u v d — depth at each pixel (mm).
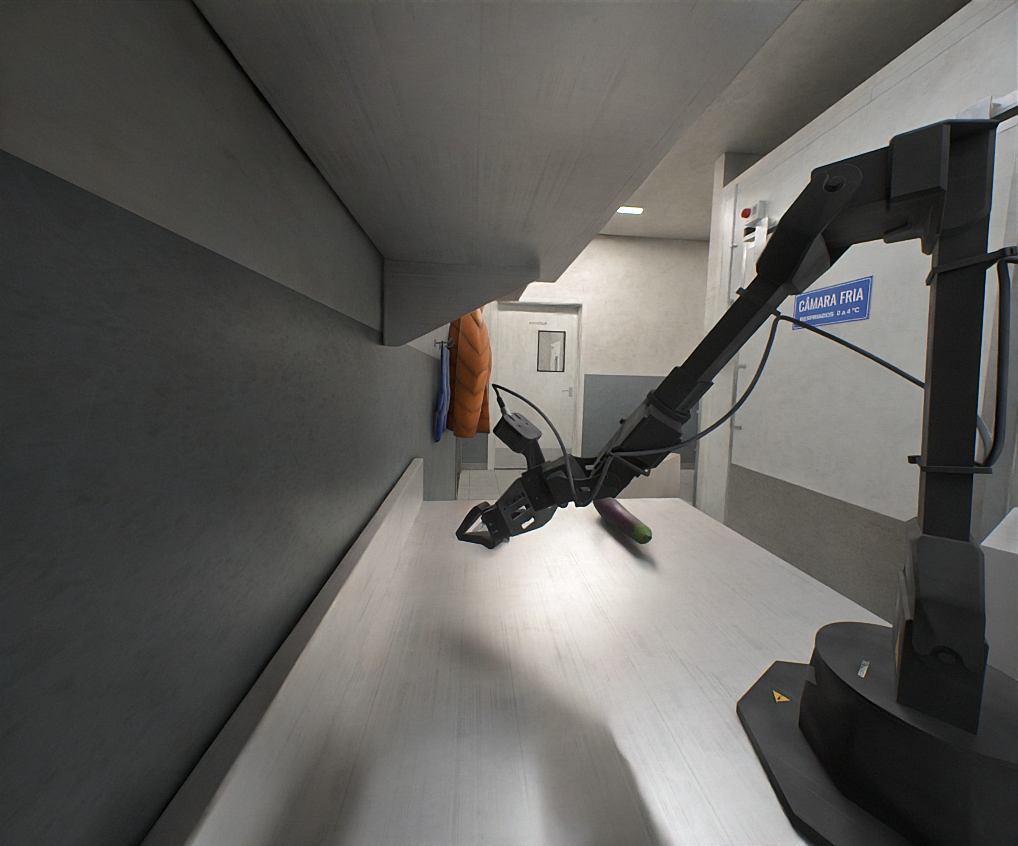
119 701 144
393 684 348
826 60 2083
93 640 133
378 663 373
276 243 252
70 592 125
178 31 167
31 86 112
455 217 391
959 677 226
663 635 424
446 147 271
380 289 534
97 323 133
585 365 4768
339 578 344
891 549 1626
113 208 138
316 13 172
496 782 266
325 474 343
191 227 177
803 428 2071
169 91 163
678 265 4794
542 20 173
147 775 157
